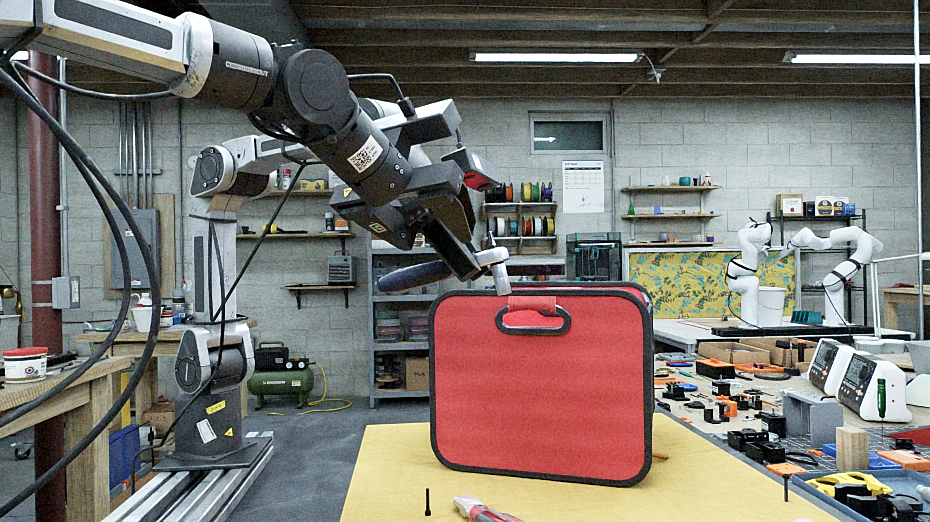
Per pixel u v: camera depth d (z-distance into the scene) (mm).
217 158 789
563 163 5379
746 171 5487
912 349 1996
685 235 5450
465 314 884
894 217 5576
